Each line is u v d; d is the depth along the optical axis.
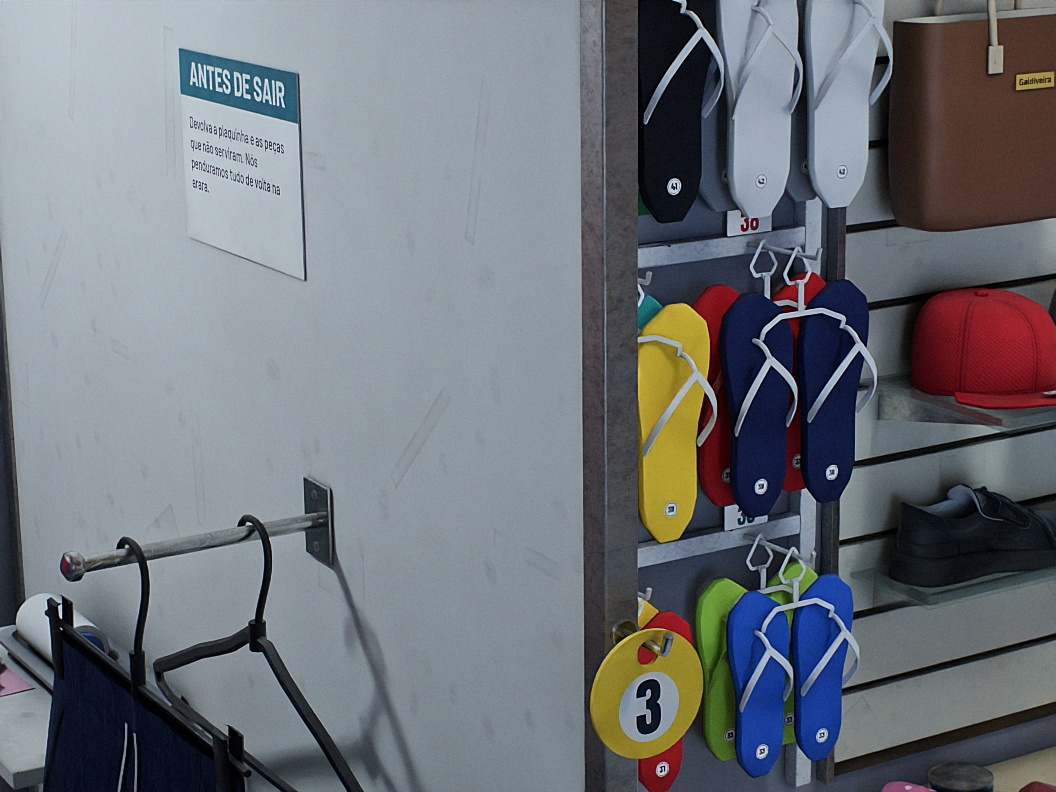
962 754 3.169
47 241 2.175
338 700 1.767
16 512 2.361
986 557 2.937
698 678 1.424
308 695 1.813
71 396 2.179
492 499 1.519
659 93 2.509
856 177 2.703
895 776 3.112
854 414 2.777
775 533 2.882
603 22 1.324
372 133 1.589
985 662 3.127
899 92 2.749
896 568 2.920
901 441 2.966
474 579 1.555
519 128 1.424
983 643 3.118
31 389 2.274
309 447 1.747
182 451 1.964
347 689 1.750
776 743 2.822
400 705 1.677
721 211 2.769
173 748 1.638
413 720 1.663
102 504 2.149
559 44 1.372
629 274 1.370
